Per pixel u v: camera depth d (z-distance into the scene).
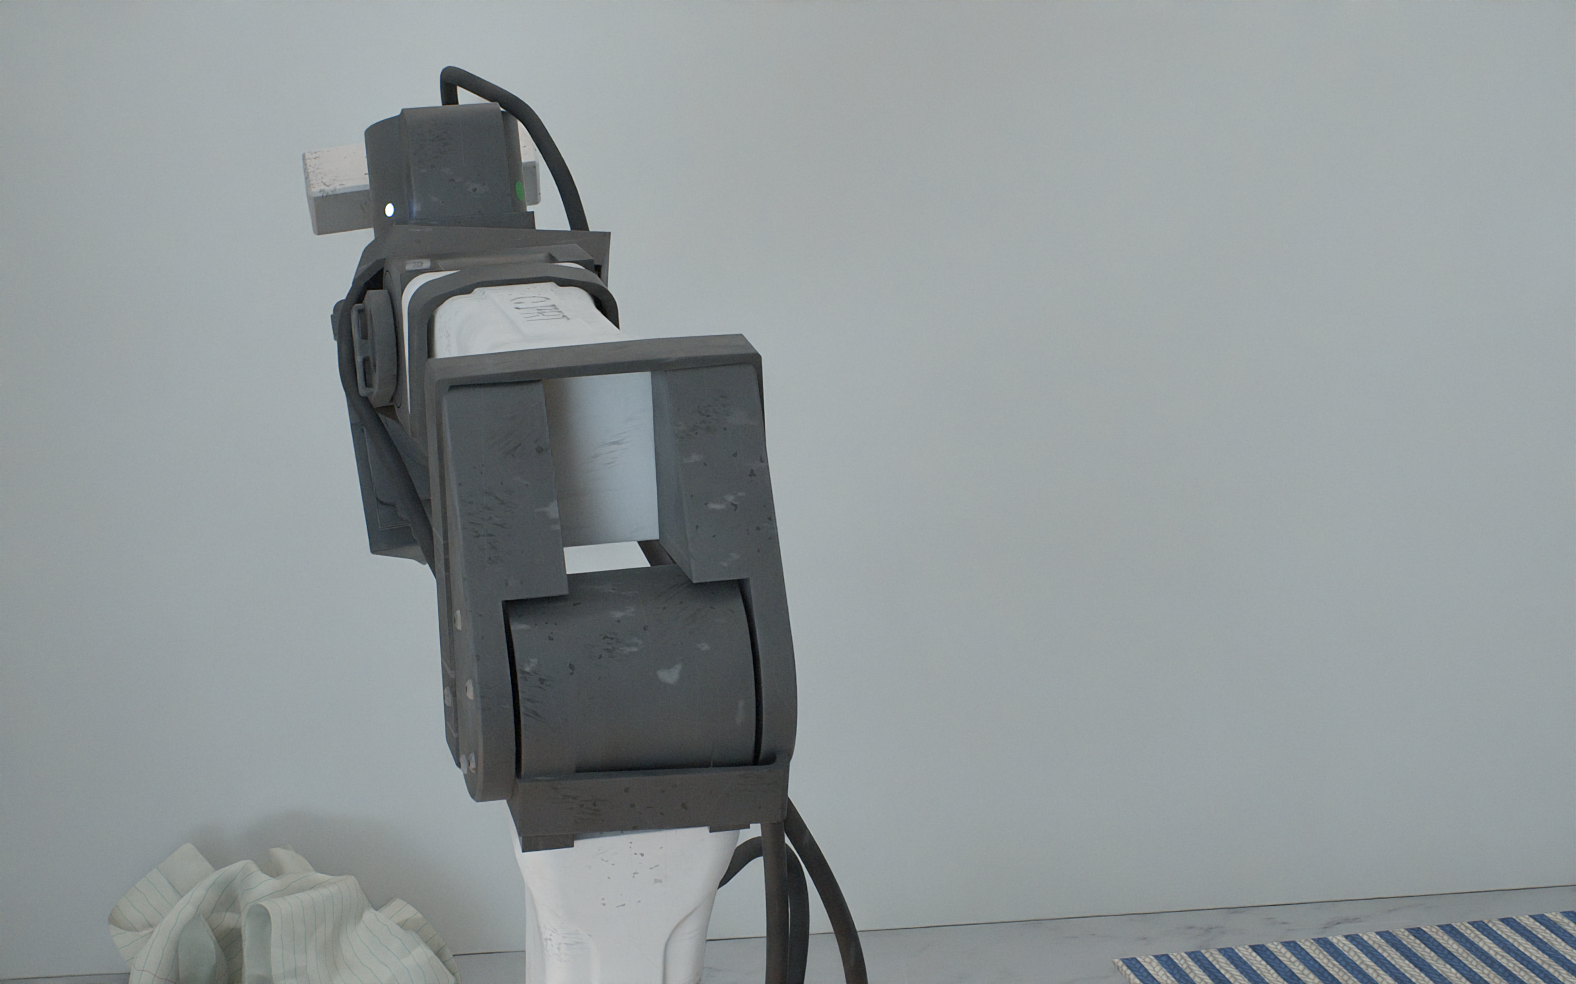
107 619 1.989
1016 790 2.028
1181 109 1.962
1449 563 2.014
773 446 1.986
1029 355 1.983
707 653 0.975
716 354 0.994
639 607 0.978
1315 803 2.036
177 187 1.947
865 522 1.996
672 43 1.944
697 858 1.010
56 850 2.012
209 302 1.959
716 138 1.955
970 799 2.027
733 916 2.034
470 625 0.964
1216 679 2.021
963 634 2.010
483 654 0.963
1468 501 2.008
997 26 1.950
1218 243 1.976
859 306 1.974
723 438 0.990
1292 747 2.030
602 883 1.008
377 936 1.906
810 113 1.954
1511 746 2.035
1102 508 2.000
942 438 1.989
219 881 1.916
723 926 2.035
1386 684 2.025
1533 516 2.011
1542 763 2.037
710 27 1.944
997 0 1.947
